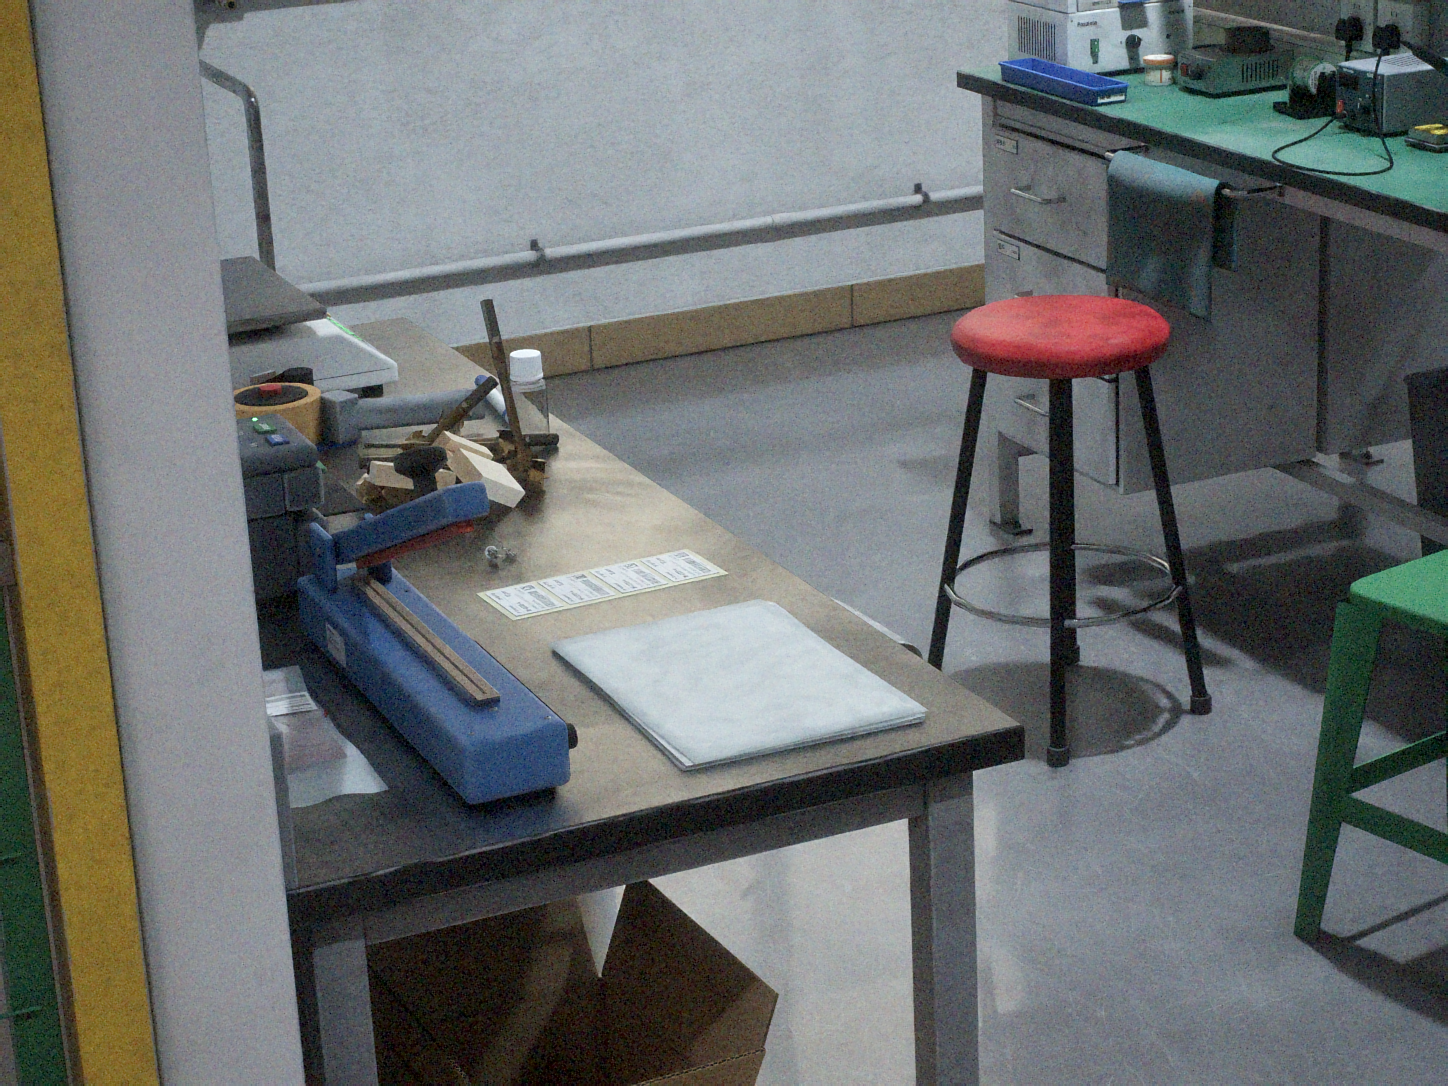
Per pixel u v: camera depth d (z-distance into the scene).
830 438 5.786
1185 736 4.311
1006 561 5.063
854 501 5.410
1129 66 4.897
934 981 2.377
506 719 2.211
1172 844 3.967
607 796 2.213
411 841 2.153
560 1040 2.763
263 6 5.825
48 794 1.910
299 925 2.094
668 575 2.667
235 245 5.935
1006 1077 3.398
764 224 6.367
